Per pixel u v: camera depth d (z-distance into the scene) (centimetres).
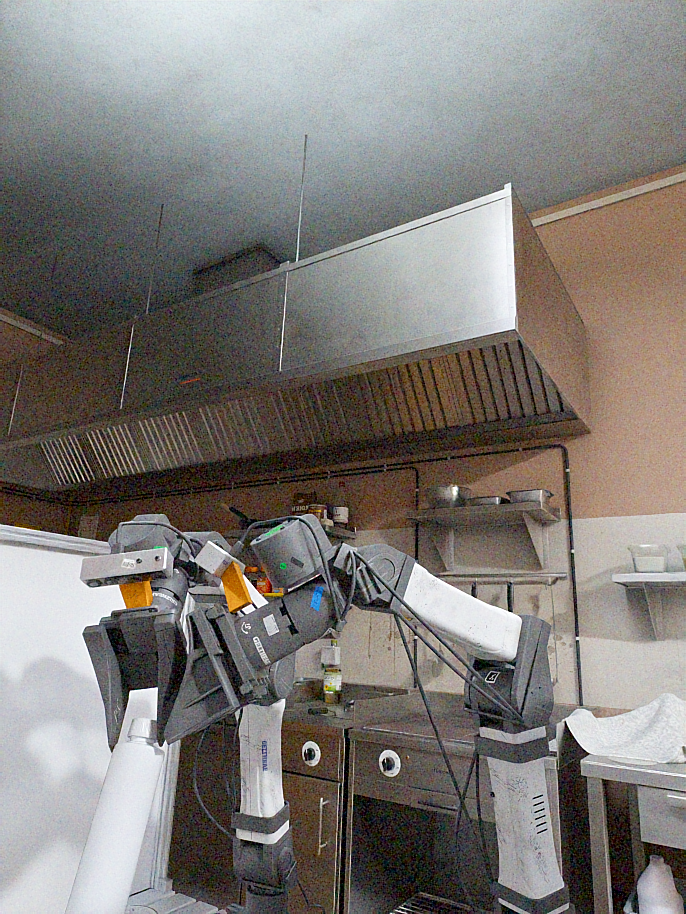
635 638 238.3
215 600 83.3
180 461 375.2
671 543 239.9
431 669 278.9
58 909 98.8
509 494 257.3
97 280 390.7
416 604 67.7
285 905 90.6
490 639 72.8
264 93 248.9
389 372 286.8
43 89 251.7
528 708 70.3
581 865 186.9
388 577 65.5
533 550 267.8
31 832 96.6
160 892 111.6
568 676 247.7
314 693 294.1
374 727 220.4
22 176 301.8
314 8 214.0
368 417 302.7
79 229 340.6
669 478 246.1
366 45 226.6
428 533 296.8
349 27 220.2
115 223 334.1
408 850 234.8
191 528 385.1
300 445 328.0
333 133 267.3
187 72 241.0
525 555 269.1
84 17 220.9
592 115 252.2
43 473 438.2
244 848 90.4
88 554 110.5
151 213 324.7
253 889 91.2
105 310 427.9
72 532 450.7
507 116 254.6
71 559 107.6
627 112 250.1
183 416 358.7
